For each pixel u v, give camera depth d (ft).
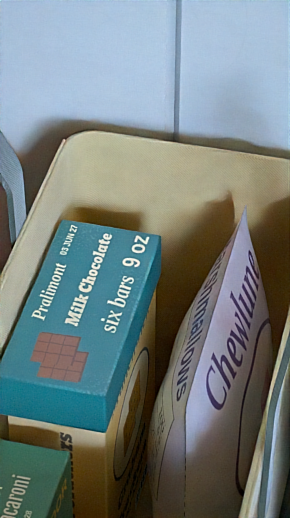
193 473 3.057
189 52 3.368
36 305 3.190
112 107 3.519
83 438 3.183
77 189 3.527
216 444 3.040
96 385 3.022
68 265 3.282
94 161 3.489
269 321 3.369
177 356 3.154
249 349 3.173
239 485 3.180
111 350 3.094
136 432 3.541
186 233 3.567
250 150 3.505
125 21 3.355
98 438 3.173
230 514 3.211
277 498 3.384
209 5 3.277
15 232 3.159
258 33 3.293
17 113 3.599
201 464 3.048
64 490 3.070
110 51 3.417
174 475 3.088
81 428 3.083
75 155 3.458
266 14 3.258
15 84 3.543
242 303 3.206
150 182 3.491
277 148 3.483
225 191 3.456
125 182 3.509
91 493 3.295
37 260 3.299
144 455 3.728
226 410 3.056
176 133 3.533
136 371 3.411
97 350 3.094
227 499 3.167
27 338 3.118
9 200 3.104
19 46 3.469
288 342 2.598
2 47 3.483
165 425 3.073
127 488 3.546
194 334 3.129
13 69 3.516
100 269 3.273
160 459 3.123
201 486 3.094
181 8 3.300
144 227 3.586
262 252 3.549
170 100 3.478
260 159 3.372
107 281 3.245
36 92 3.544
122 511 3.532
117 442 3.319
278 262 3.558
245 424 3.155
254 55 3.332
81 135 3.433
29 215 3.220
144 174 3.480
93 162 3.491
